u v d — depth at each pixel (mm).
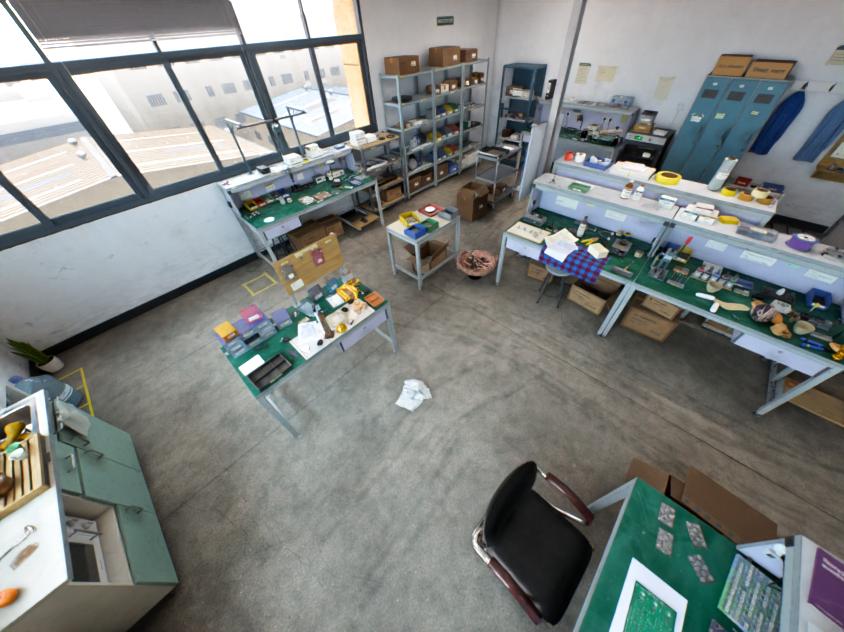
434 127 5175
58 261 2889
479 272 3558
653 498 1418
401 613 1723
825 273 2073
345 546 1952
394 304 3569
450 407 2617
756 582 1187
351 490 2183
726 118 4059
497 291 3671
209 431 2534
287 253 4425
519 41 5594
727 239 2339
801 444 2295
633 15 4422
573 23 2449
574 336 3131
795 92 3795
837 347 1958
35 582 1233
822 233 4325
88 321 3267
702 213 2433
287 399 2725
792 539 1062
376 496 2151
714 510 1680
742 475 2161
